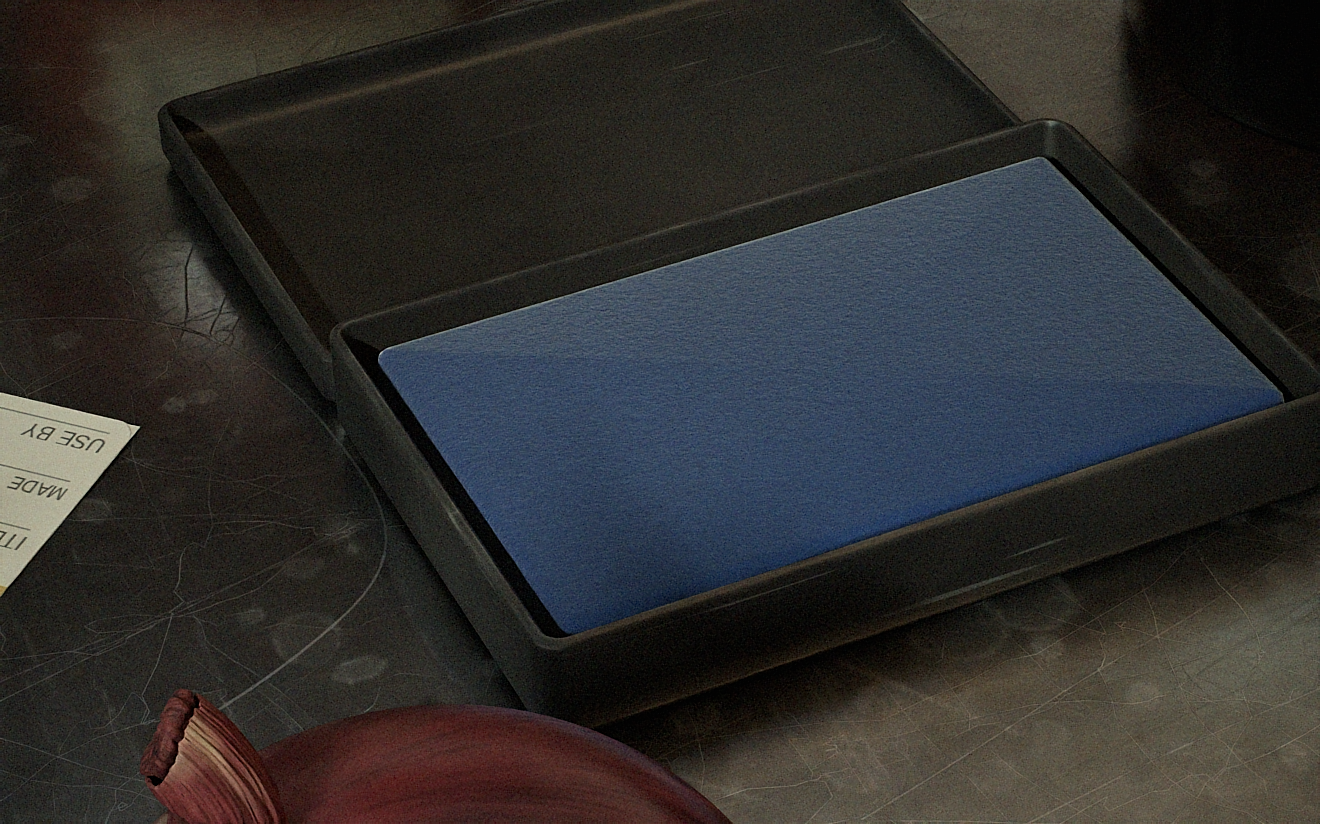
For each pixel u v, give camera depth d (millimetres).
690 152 527
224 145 532
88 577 460
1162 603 450
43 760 434
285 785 326
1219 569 455
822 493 447
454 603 454
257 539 465
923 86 538
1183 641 444
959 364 466
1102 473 446
